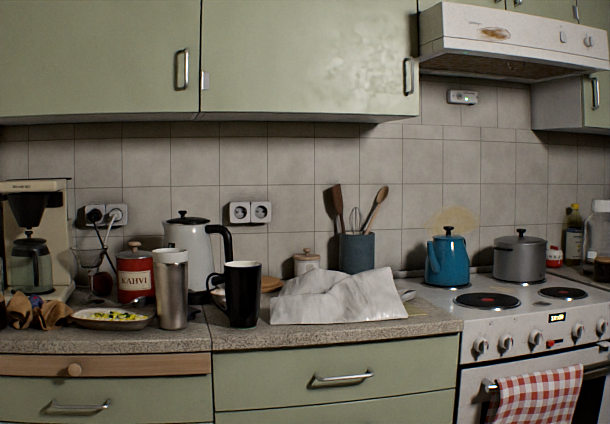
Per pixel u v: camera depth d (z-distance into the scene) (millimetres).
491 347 1449
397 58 1614
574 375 1431
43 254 1471
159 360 1257
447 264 1791
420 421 1425
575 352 1509
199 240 1598
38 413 1221
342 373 1368
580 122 1793
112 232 1802
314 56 1564
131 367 1245
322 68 1572
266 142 1883
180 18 1480
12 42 1387
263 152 1883
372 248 1870
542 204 2123
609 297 1582
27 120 1541
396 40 1610
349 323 1396
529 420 1391
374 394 1390
